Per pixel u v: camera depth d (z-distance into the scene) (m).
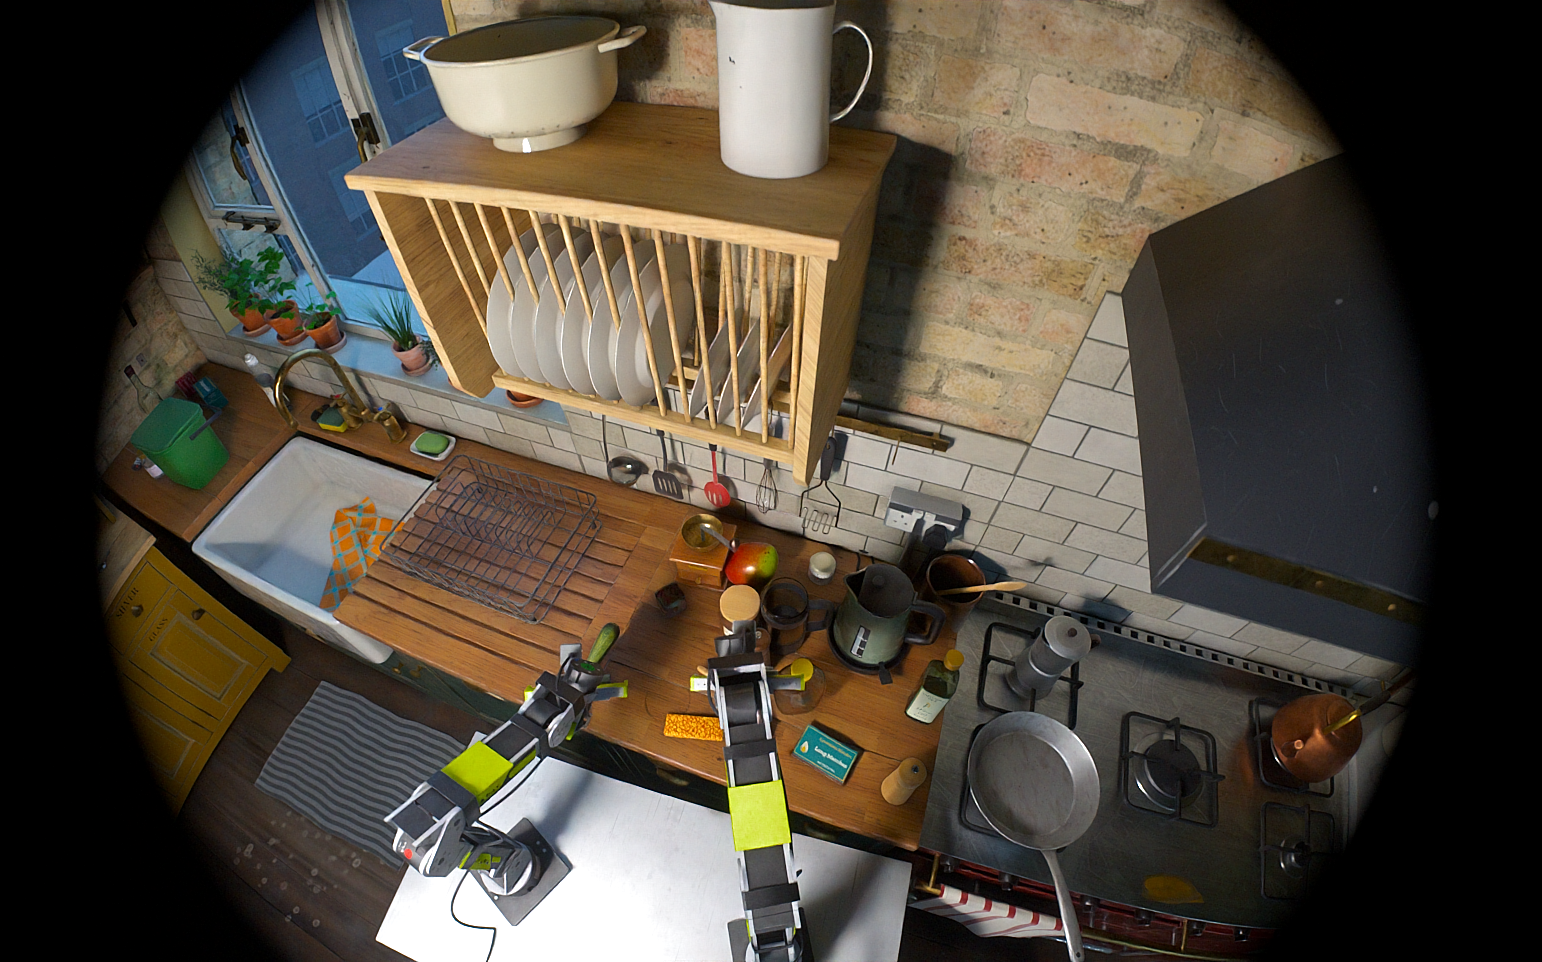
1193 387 0.508
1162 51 0.553
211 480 1.558
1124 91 0.600
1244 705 1.223
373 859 1.730
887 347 0.985
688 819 1.120
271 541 1.703
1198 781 1.102
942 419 1.062
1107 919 1.146
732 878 1.056
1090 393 0.899
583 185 0.616
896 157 0.752
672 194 0.601
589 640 1.290
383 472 1.642
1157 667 1.287
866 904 1.030
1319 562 0.394
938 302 0.890
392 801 1.844
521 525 1.480
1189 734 1.188
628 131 0.719
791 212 0.578
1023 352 0.906
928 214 0.796
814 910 1.023
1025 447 1.026
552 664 1.254
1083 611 1.319
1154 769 1.121
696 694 1.220
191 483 1.507
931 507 1.175
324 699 2.048
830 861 1.076
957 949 1.629
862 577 1.209
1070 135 0.658
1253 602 0.447
